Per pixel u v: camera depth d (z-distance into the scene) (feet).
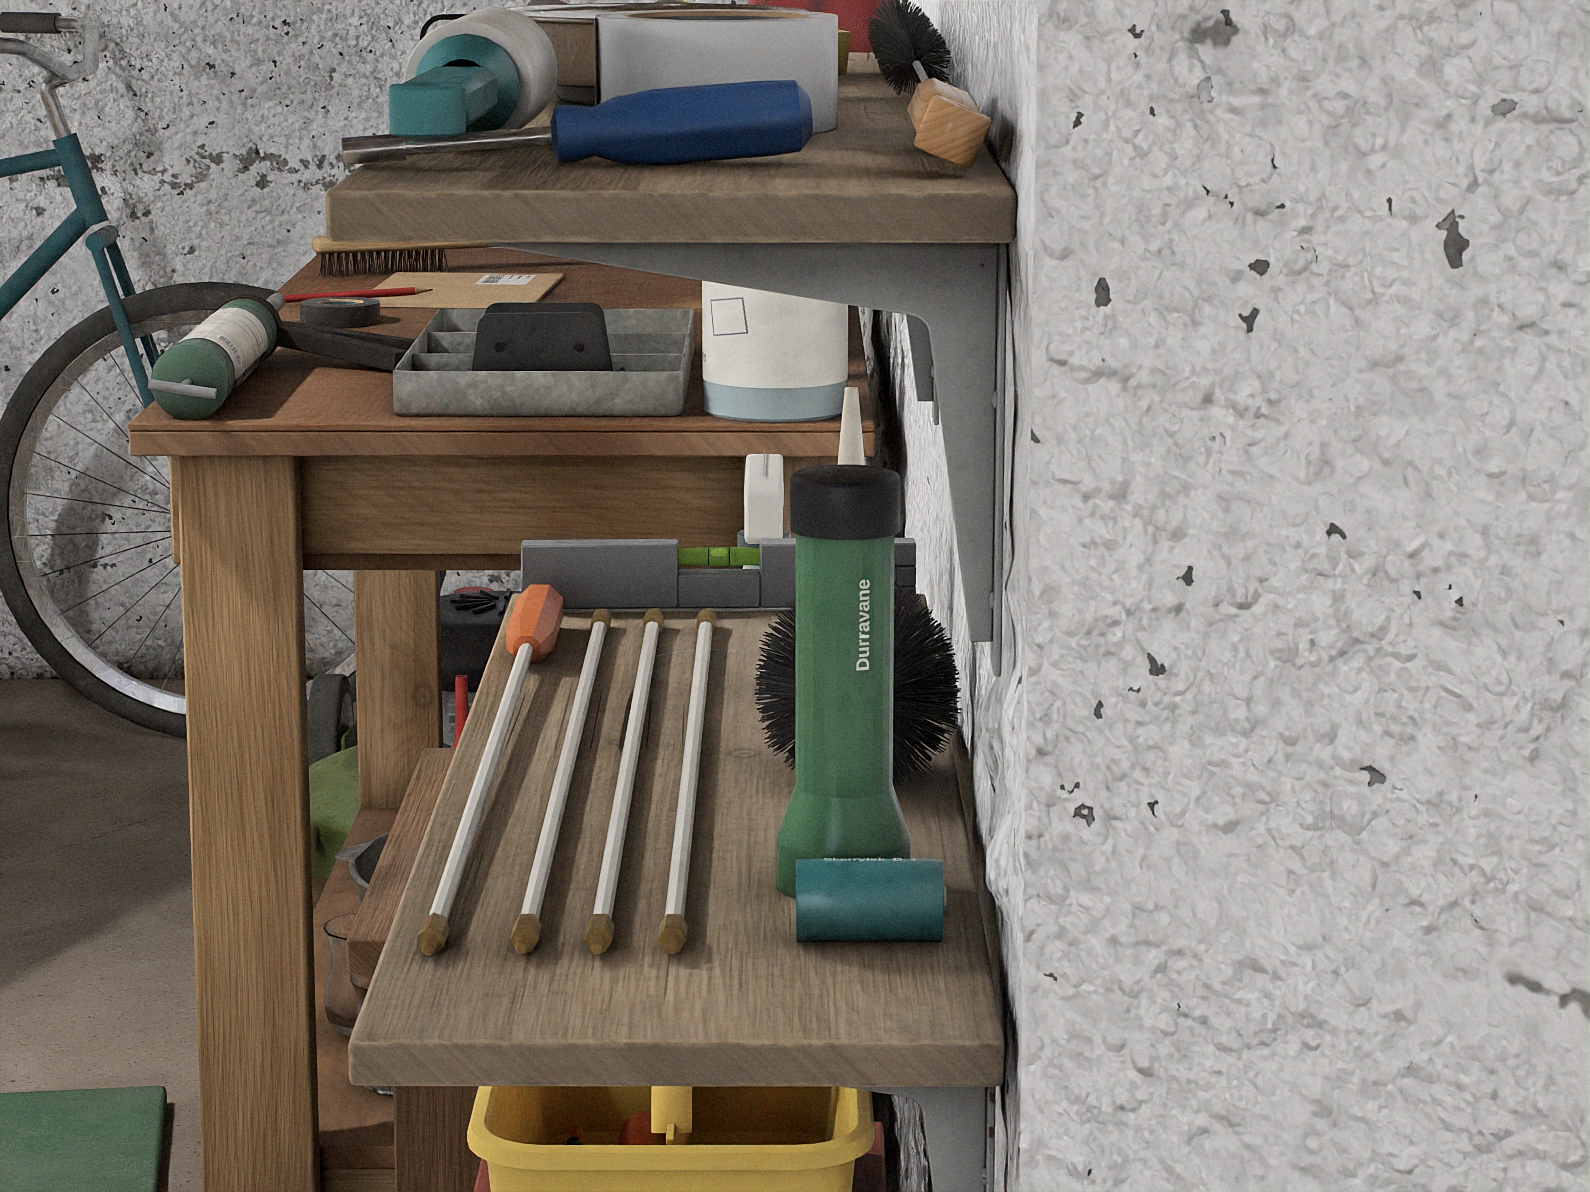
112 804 15.493
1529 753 3.652
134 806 15.462
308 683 16.481
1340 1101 3.882
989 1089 4.678
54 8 17.091
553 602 6.491
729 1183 5.885
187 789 15.736
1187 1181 4.044
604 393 8.772
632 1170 5.878
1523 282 3.561
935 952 4.710
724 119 4.415
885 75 5.695
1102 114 3.861
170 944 13.552
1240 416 3.806
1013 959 4.558
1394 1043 3.820
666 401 8.777
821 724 4.896
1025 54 4.024
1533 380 3.569
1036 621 4.046
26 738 16.614
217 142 17.235
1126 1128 4.095
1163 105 3.808
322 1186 9.344
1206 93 3.770
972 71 5.351
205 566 8.864
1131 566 3.938
